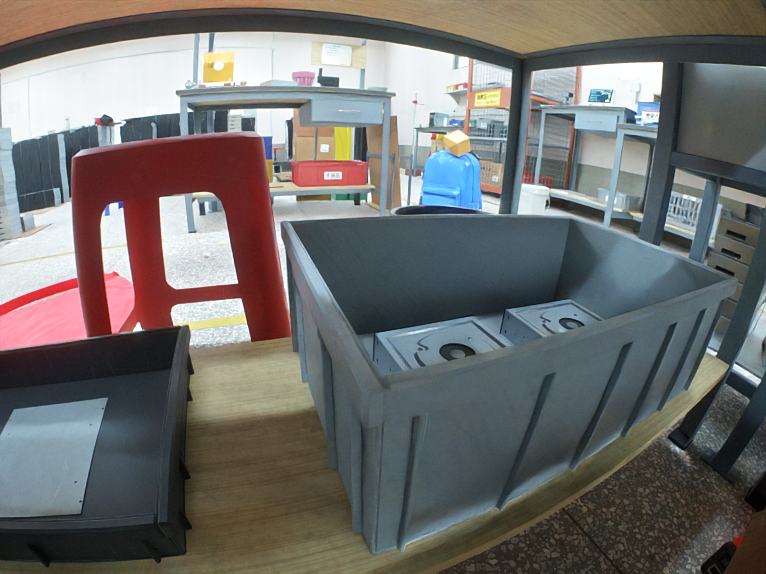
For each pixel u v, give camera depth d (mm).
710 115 440
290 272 399
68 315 786
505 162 902
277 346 462
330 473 281
